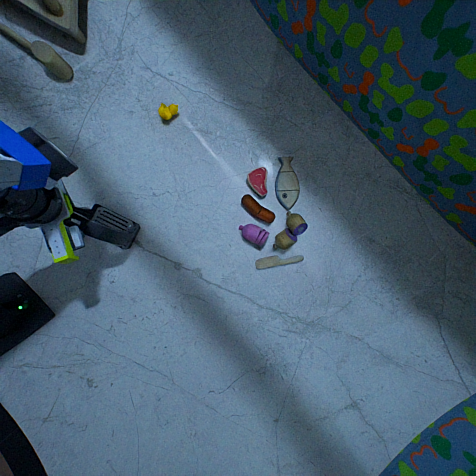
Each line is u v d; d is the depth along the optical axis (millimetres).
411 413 619
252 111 658
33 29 675
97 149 662
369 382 623
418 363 623
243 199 622
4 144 313
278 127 655
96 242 651
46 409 636
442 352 624
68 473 630
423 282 631
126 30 673
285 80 660
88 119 666
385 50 468
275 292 637
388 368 624
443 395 620
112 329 641
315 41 572
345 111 644
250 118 657
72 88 669
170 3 673
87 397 635
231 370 631
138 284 644
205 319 637
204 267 643
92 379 637
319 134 652
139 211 653
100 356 639
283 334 632
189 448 625
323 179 647
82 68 671
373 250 637
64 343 642
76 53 672
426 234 636
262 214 617
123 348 638
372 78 518
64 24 621
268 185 649
